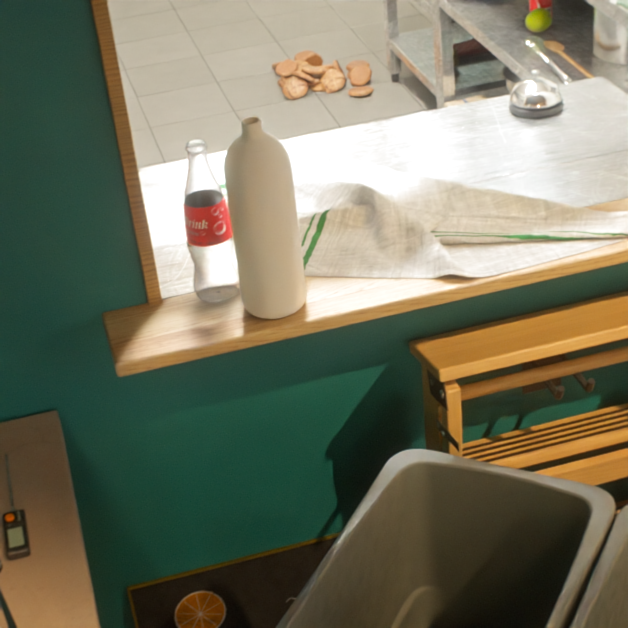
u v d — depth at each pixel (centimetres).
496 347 177.2
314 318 165.7
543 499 158.9
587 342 176.5
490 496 162.6
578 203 184.3
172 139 468.0
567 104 212.3
